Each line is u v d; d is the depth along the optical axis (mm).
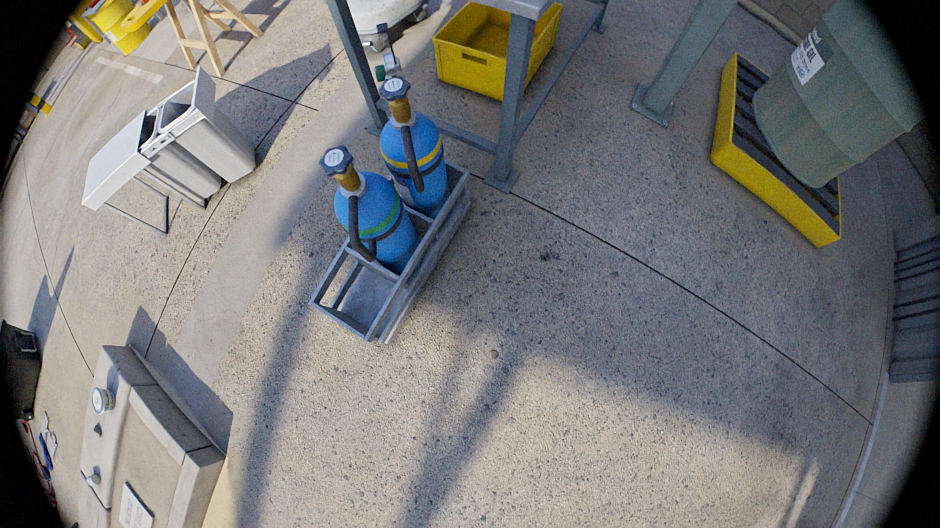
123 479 770
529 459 976
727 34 1459
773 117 986
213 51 1225
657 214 1156
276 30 1444
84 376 996
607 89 1291
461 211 1075
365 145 1226
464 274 1110
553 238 1136
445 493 952
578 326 1070
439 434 997
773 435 950
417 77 1304
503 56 1316
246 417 998
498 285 1101
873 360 983
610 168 1198
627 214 1156
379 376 1038
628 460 965
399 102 578
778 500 874
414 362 1049
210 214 1177
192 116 768
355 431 997
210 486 889
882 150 1331
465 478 964
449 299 1093
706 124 1262
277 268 1120
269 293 1100
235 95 1329
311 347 1058
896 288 1067
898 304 1000
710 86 1325
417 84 1294
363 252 624
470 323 1075
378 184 642
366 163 1207
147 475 789
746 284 1093
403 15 1210
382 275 1003
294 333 1068
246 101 1313
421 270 1001
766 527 847
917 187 1280
